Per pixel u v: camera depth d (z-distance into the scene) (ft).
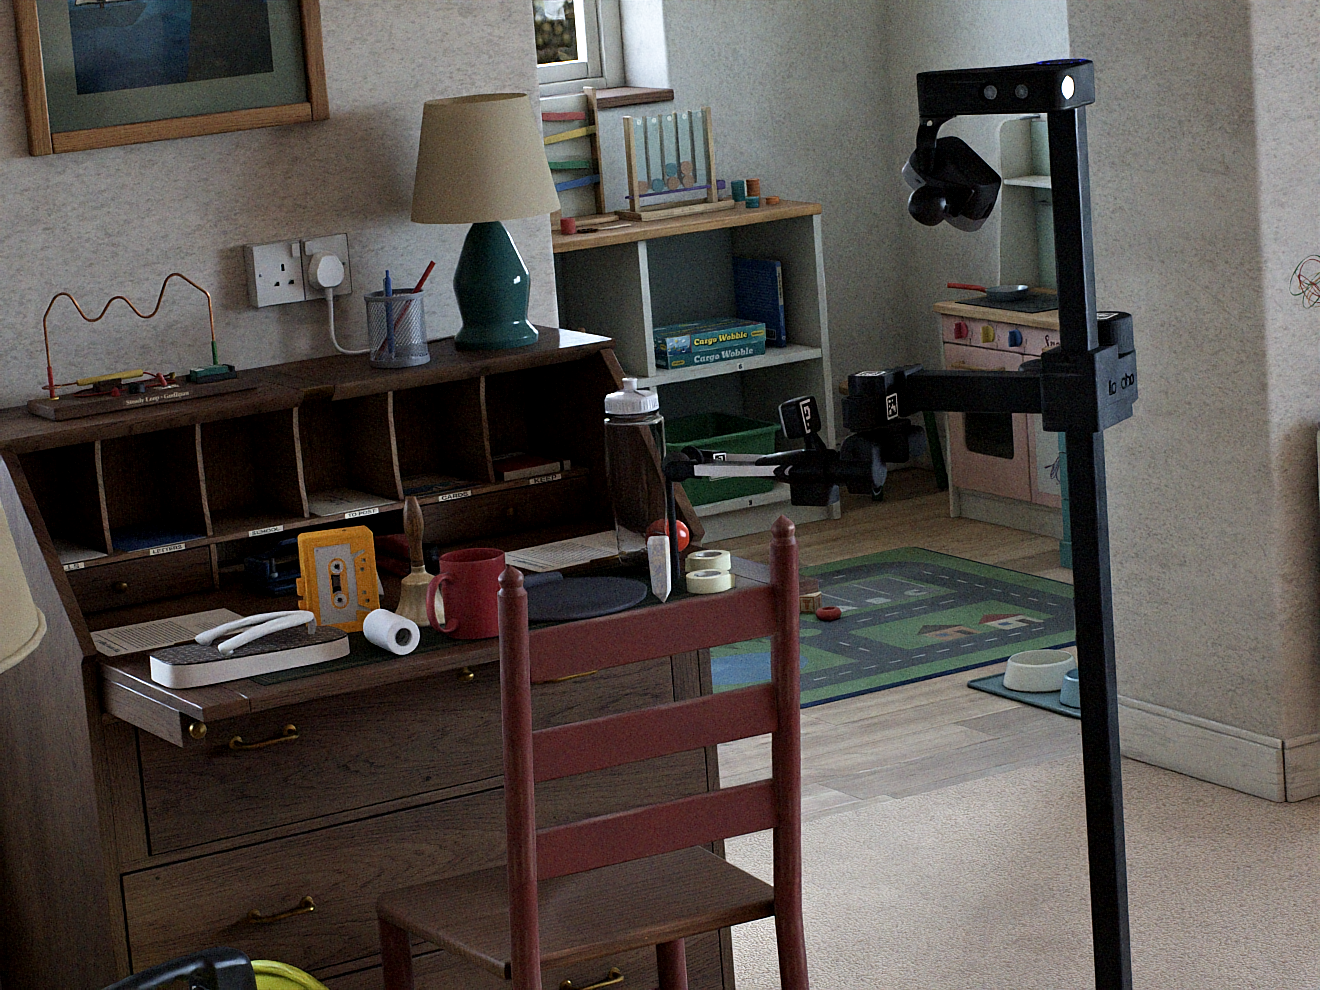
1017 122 28.008
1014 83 13.779
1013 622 24.525
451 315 16.836
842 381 29.361
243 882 14.924
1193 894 18.434
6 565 6.081
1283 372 19.515
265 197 16.268
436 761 15.327
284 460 15.976
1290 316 19.491
